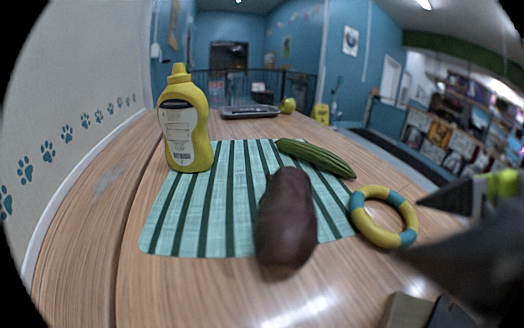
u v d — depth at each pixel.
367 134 3.161
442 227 0.166
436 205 0.083
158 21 0.609
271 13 3.622
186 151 0.244
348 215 0.207
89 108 0.246
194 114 0.217
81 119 0.213
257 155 0.340
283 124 0.548
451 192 0.072
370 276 0.127
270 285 0.126
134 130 0.477
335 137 0.481
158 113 0.214
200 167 0.264
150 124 0.534
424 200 0.093
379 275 0.126
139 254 0.123
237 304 0.106
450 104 2.327
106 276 0.082
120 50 0.354
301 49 2.902
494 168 0.766
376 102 3.151
